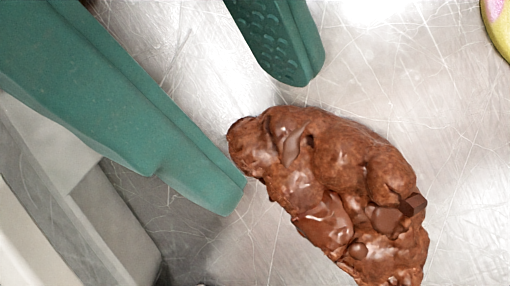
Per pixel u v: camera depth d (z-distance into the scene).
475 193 0.186
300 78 0.109
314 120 0.153
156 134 0.070
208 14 0.148
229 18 0.150
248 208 0.187
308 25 0.094
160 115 0.069
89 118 0.056
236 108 0.167
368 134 0.157
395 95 0.166
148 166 0.072
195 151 0.082
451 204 0.189
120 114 0.061
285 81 0.115
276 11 0.083
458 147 0.176
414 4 0.149
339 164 0.147
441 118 0.171
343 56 0.158
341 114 0.169
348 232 0.167
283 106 0.156
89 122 0.056
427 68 0.161
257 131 0.156
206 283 0.204
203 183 0.091
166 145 0.073
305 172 0.155
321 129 0.152
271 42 0.095
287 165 0.154
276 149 0.156
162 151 0.073
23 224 0.107
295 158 0.154
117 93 0.058
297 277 0.204
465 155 0.178
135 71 0.060
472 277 0.206
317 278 0.205
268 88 0.164
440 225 0.193
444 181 0.184
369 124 0.172
